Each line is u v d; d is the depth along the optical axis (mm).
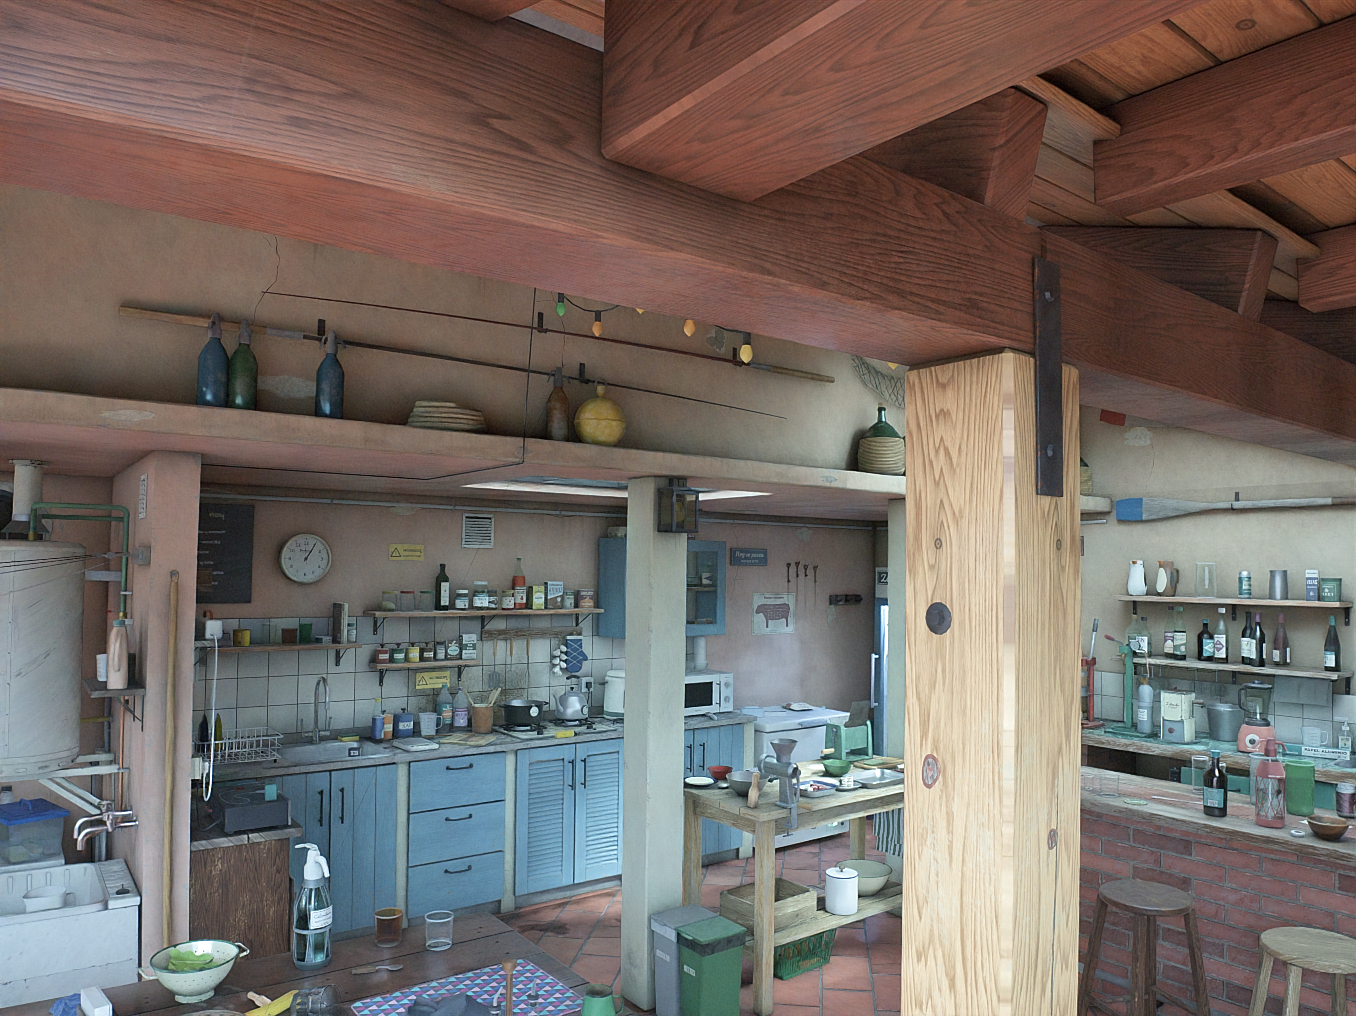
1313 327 1881
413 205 636
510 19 659
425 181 618
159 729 3202
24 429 2720
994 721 1006
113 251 2877
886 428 4774
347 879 4408
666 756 3944
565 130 684
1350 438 1678
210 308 3048
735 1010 3669
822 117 628
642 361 4096
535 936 4613
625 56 674
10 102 482
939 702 1066
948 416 1073
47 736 3489
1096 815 3912
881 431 4762
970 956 1015
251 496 4741
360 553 5092
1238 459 5384
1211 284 1430
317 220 664
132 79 512
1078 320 1104
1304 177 1298
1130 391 1260
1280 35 948
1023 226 1041
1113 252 1563
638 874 3908
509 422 3699
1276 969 3314
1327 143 934
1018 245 1033
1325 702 4895
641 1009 3856
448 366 3552
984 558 1026
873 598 7566
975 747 1024
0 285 2691
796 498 5174
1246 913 3412
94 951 3056
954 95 593
